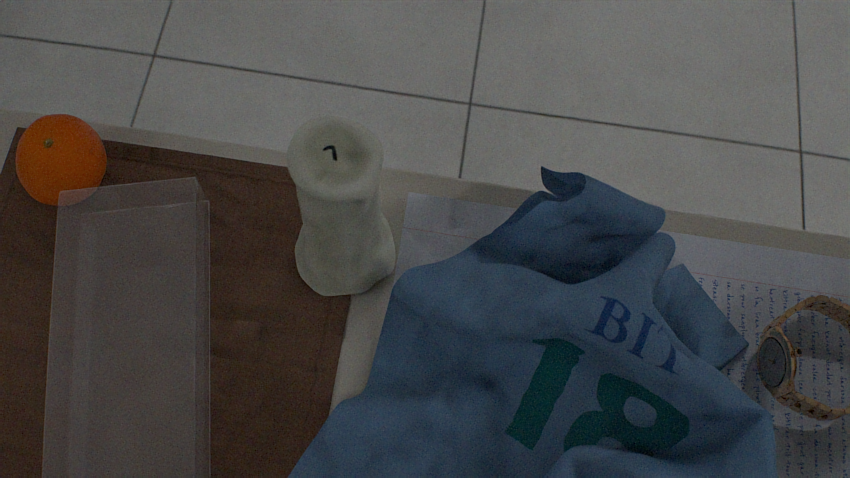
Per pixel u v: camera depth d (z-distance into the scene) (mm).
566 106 1389
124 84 1395
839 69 1424
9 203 471
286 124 1370
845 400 433
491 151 1354
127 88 1392
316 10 1459
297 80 1403
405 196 476
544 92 1399
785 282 458
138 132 490
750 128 1375
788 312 427
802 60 1429
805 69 1422
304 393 430
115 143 486
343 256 406
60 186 443
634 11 1465
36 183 442
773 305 453
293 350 439
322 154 365
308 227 391
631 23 1455
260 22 1447
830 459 421
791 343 414
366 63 1418
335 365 436
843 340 445
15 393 429
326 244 400
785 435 426
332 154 360
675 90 1402
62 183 443
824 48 1440
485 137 1364
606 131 1371
